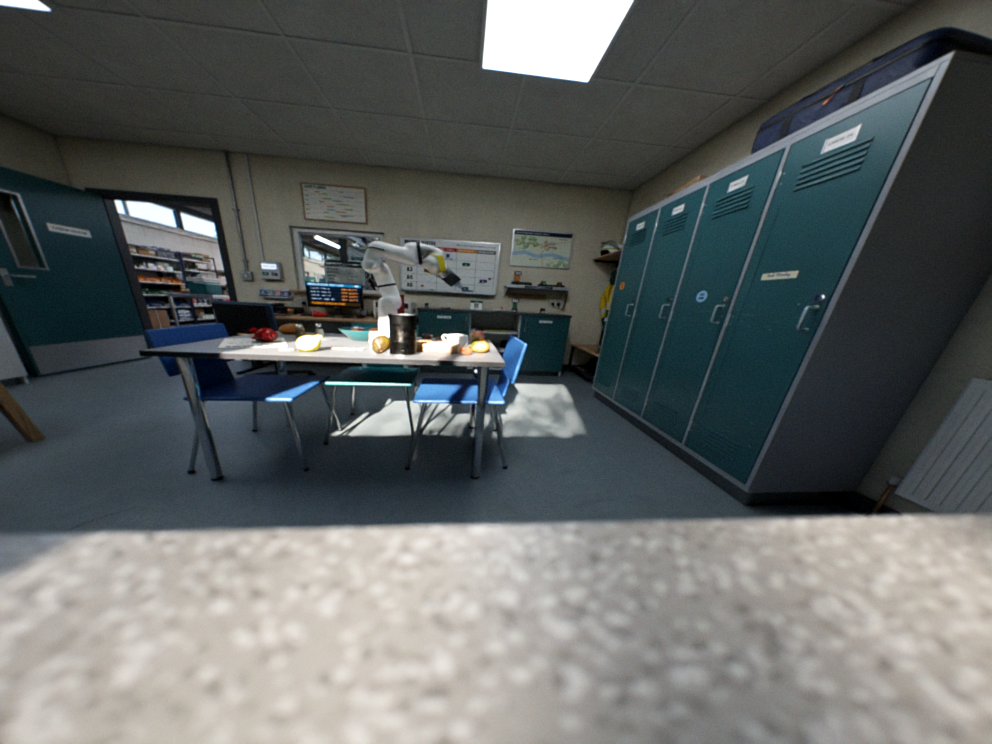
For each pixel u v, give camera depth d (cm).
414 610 7.3
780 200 118.6
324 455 152.8
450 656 6.4
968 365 103.9
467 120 215.1
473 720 5.5
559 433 194.4
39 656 6.0
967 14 108.2
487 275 340.2
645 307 202.9
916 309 102.4
